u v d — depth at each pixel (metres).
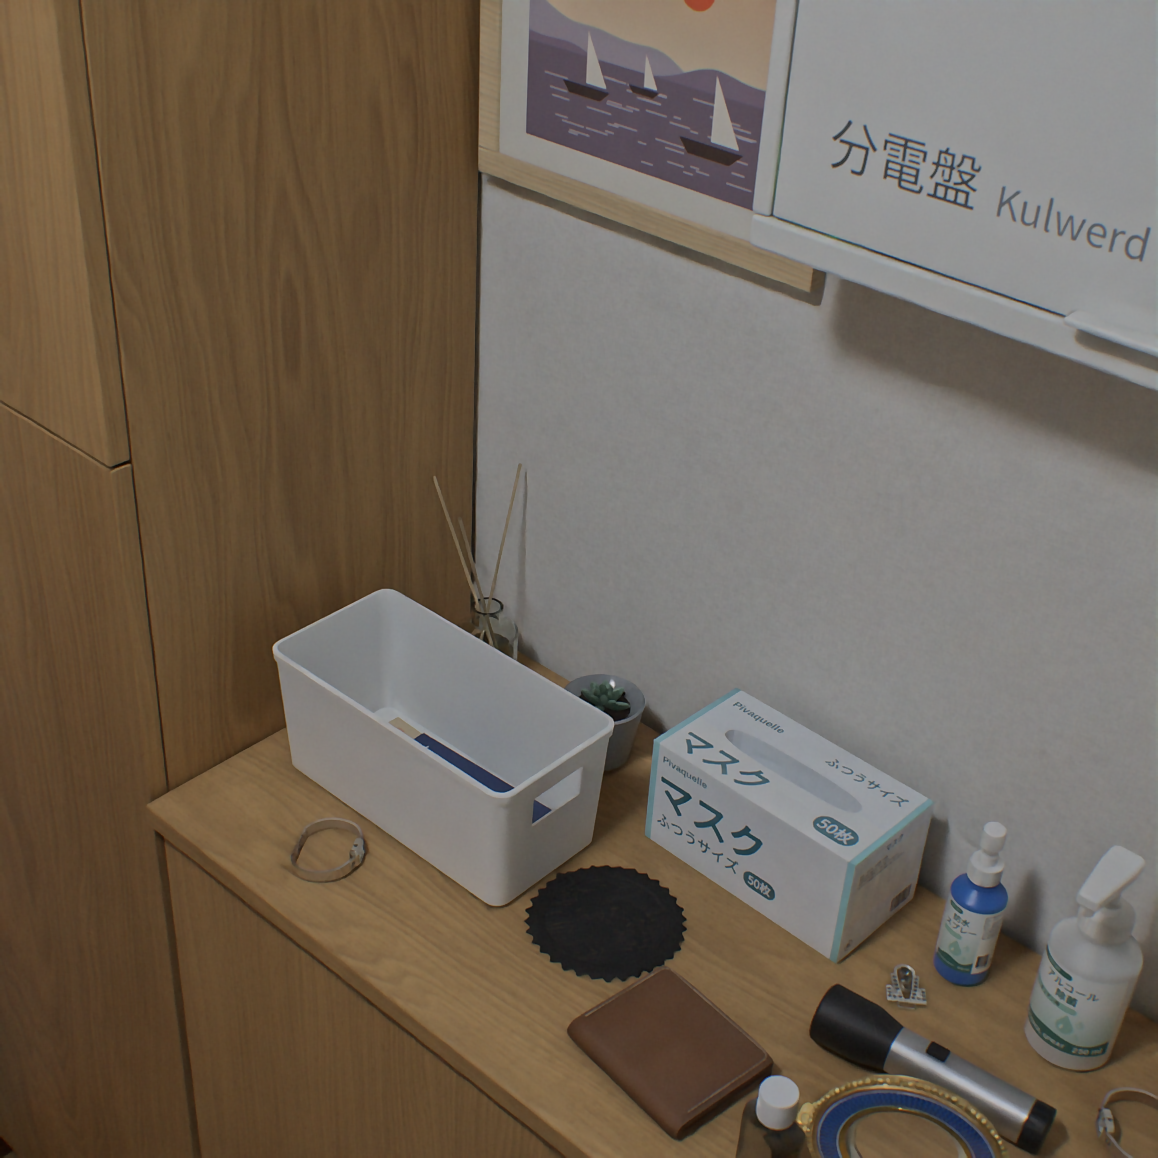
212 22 1.053
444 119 1.244
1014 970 1.194
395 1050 1.184
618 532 1.358
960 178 0.896
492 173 1.271
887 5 0.887
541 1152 1.097
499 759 1.334
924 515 1.138
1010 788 1.180
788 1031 1.134
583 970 1.169
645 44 1.126
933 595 1.160
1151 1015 1.172
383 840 1.276
